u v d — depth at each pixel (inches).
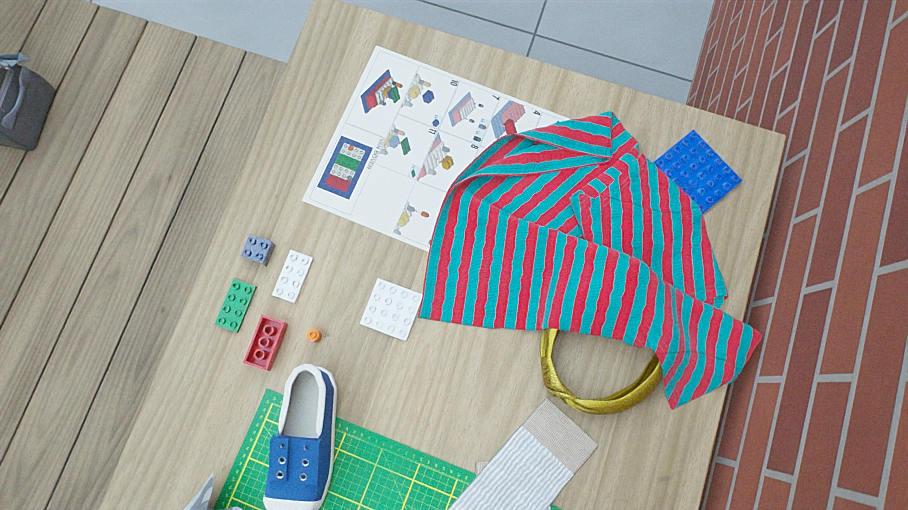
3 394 58.57
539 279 31.83
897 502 19.68
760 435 29.13
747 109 45.61
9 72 58.70
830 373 25.33
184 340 31.45
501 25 67.03
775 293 32.19
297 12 67.35
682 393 30.69
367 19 35.17
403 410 30.74
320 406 28.53
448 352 31.33
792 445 26.33
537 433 30.34
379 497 29.81
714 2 67.23
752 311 34.14
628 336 30.10
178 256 61.31
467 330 31.55
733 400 32.96
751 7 52.96
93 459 57.36
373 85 34.31
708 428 30.56
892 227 24.41
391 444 30.32
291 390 30.26
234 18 67.21
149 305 60.31
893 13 29.57
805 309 28.80
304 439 28.08
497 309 31.63
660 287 30.18
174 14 67.30
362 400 30.84
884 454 20.91
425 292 31.63
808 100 35.78
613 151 33.38
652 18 67.21
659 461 30.24
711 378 30.67
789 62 40.51
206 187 62.77
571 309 30.15
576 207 32.10
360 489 29.89
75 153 63.52
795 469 25.57
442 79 34.38
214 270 32.19
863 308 24.57
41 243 61.87
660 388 30.96
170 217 62.13
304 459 27.77
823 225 29.64
